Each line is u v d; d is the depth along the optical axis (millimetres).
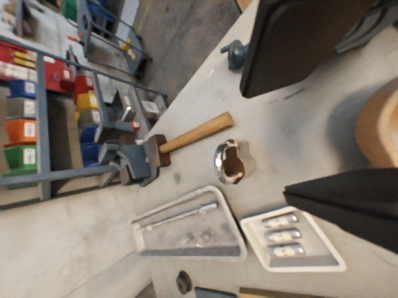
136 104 1353
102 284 816
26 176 575
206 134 276
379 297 151
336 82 168
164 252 399
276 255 203
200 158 318
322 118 177
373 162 117
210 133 273
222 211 279
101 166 793
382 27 110
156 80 1948
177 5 1610
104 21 2948
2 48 1120
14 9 1255
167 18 1742
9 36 1220
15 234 707
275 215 215
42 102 767
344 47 138
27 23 1412
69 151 1062
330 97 172
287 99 202
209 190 271
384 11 100
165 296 431
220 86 277
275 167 215
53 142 1024
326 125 175
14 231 710
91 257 844
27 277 666
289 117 201
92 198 1003
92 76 1124
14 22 1212
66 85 1240
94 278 807
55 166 958
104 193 1070
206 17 1336
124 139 460
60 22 1741
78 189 971
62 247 788
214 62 285
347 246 166
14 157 679
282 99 206
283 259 205
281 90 207
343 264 154
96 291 786
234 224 234
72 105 1272
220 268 290
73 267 777
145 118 1276
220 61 276
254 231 236
